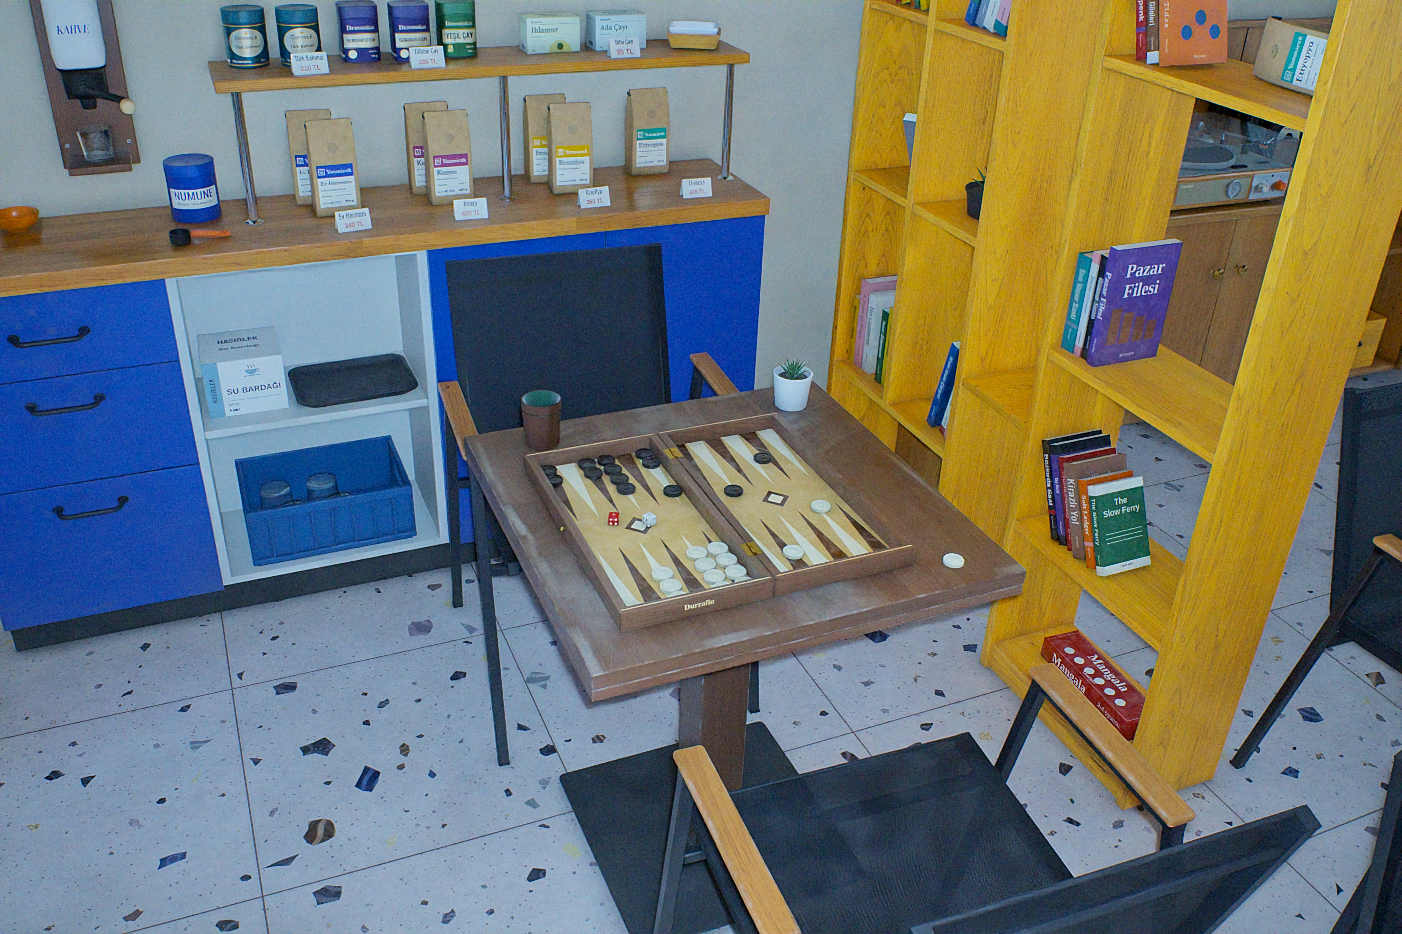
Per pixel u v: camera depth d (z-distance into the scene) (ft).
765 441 6.843
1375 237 6.150
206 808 7.529
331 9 8.410
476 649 9.014
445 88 8.986
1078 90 7.917
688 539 5.939
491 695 7.825
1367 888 4.843
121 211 8.425
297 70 7.941
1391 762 8.285
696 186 9.140
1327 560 10.501
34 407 7.784
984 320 8.532
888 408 9.737
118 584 8.614
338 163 8.310
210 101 8.376
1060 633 9.074
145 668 8.665
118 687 8.474
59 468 8.052
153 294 7.771
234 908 6.875
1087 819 7.739
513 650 9.021
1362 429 7.095
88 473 8.148
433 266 8.448
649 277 8.769
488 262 8.363
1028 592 8.829
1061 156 8.119
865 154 9.588
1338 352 6.470
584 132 8.931
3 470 7.906
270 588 9.349
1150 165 7.369
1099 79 6.909
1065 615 9.137
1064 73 7.809
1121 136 7.171
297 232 8.160
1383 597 7.506
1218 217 10.739
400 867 7.193
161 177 8.480
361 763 7.934
